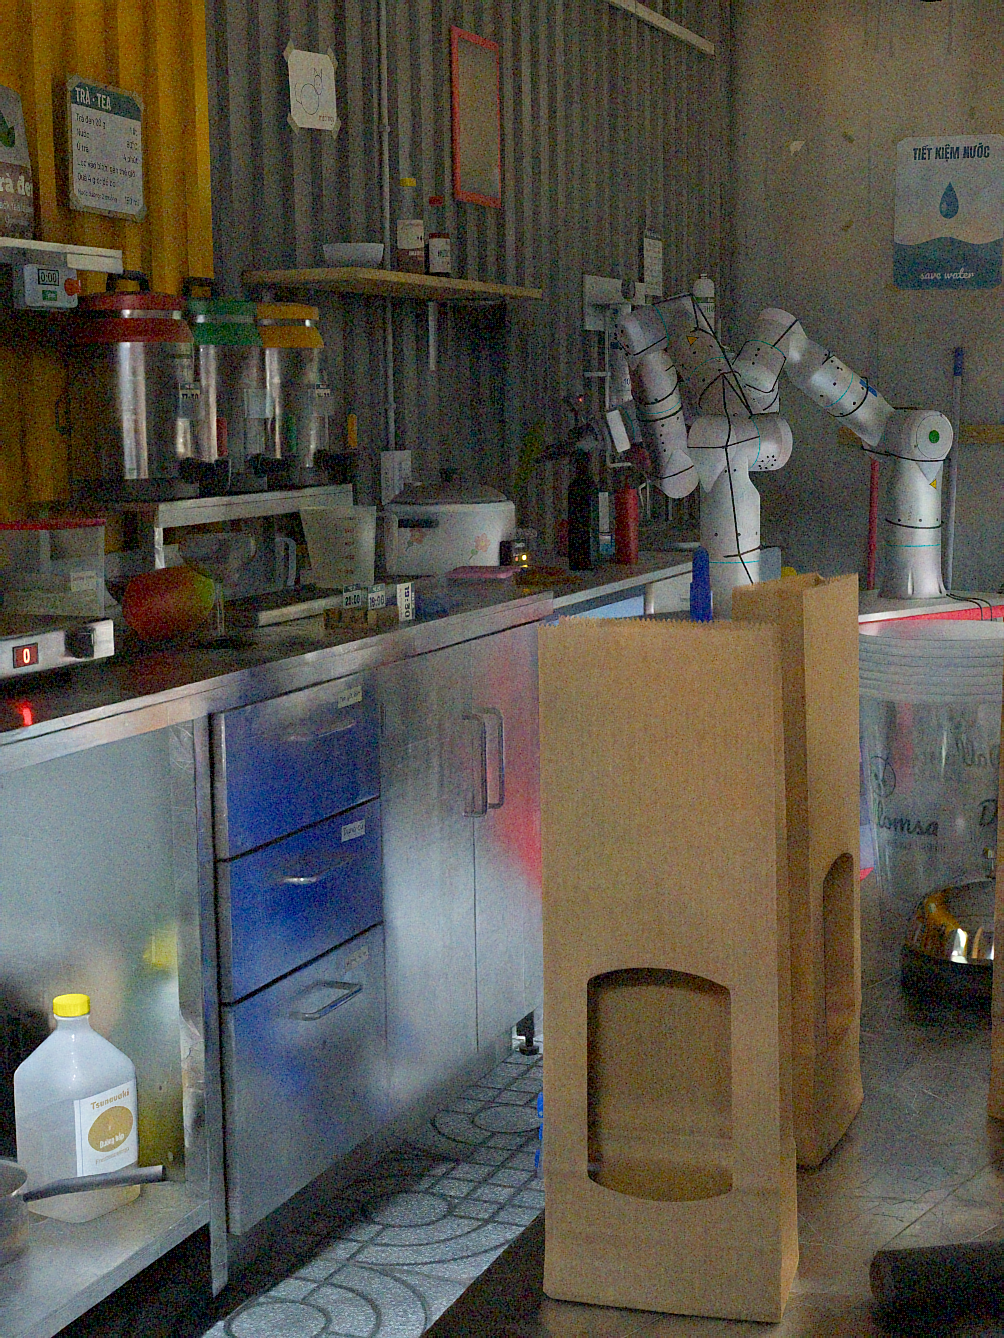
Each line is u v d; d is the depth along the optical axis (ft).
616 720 1.902
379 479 14.724
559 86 17.751
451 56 15.549
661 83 20.375
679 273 21.259
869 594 15.441
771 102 22.590
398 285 13.356
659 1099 2.059
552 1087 1.963
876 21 22.048
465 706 10.779
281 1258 9.298
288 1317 8.696
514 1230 9.570
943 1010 2.898
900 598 15.021
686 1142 2.061
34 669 7.966
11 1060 9.041
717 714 1.873
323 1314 8.719
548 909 1.946
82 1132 8.283
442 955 10.609
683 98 21.064
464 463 16.223
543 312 16.670
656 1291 1.952
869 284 22.429
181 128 12.163
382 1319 8.663
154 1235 8.207
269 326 11.603
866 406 14.932
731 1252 1.933
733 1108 1.913
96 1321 8.687
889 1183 2.266
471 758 10.879
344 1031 9.569
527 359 16.303
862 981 3.048
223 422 10.372
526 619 11.483
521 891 11.625
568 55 18.027
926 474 14.923
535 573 14.512
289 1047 9.061
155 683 8.133
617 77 19.157
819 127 22.423
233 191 12.615
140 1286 9.026
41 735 7.190
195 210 12.247
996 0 21.549
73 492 10.521
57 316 10.931
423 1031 10.416
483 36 16.164
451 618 10.503
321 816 9.274
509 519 13.497
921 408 22.383
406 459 14.804
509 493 17.009
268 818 8.809
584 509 15.004
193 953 8.452
